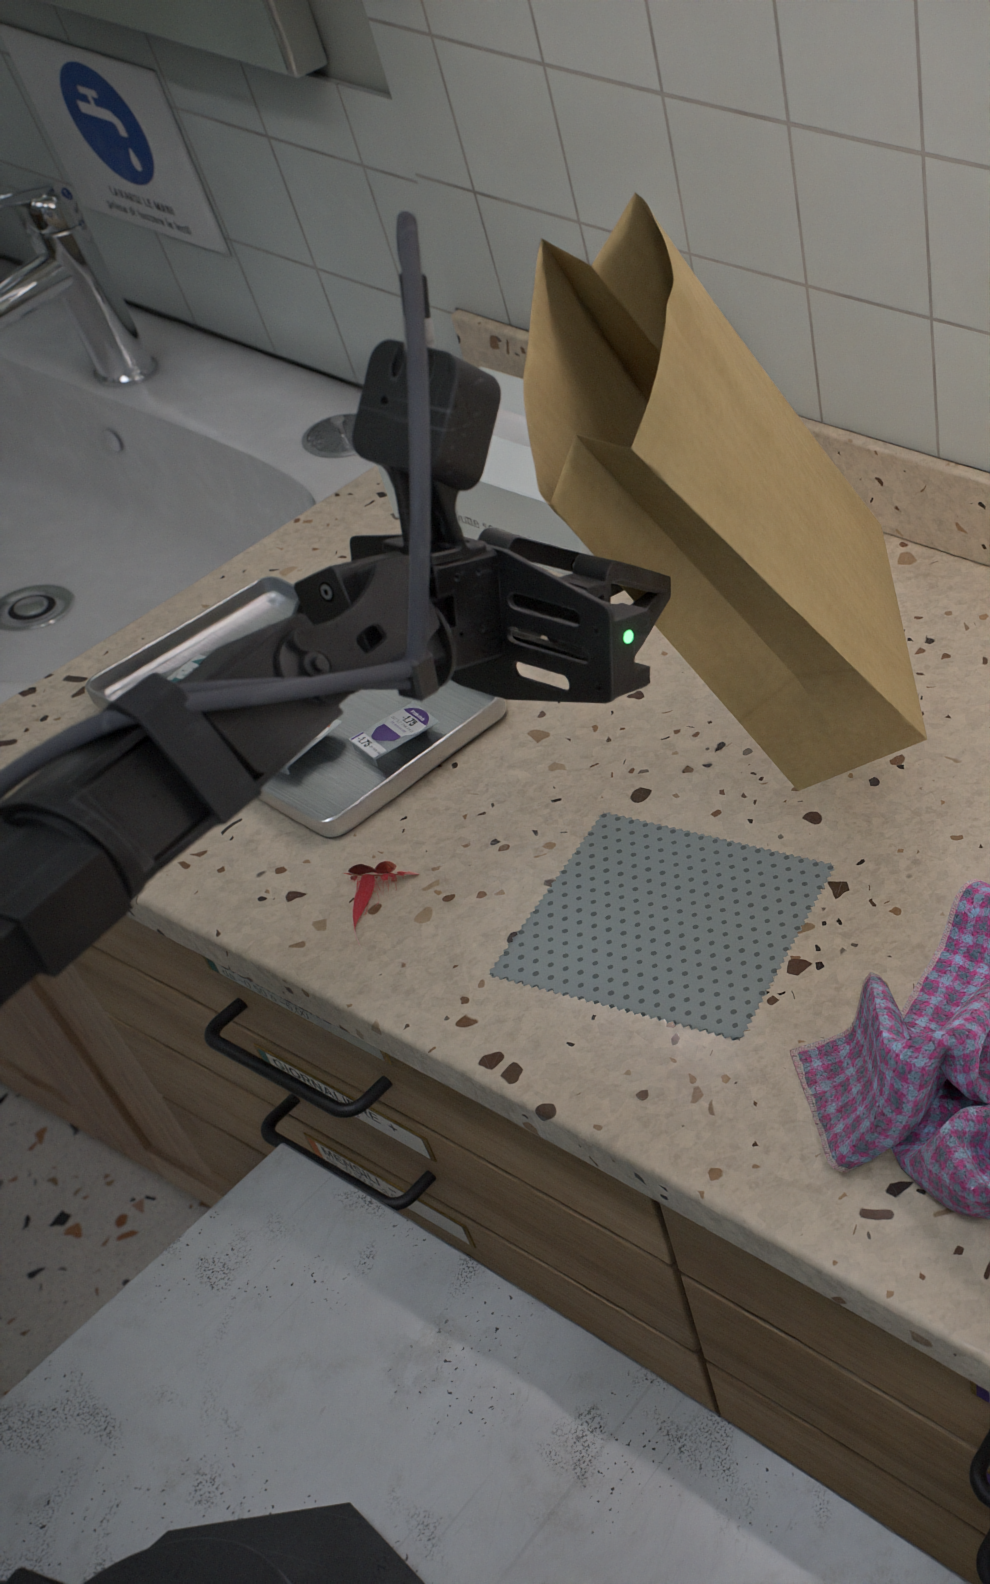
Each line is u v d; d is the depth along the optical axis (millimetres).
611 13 1053
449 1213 1112
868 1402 903
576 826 992
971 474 1113
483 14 1113
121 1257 1840
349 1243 933
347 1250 930
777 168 1053
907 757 1019
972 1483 807
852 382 1129
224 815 574
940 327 1057
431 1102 989
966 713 1045
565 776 1025
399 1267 920
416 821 1004
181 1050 1205
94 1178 1916
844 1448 973
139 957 1113
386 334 1388
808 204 1056
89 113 1418
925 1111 797
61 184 1394
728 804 998
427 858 980
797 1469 823
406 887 964
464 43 1138
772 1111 833
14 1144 1959
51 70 1410
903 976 891
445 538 665
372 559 649
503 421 1188
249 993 1041
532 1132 928
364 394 649
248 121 1315
